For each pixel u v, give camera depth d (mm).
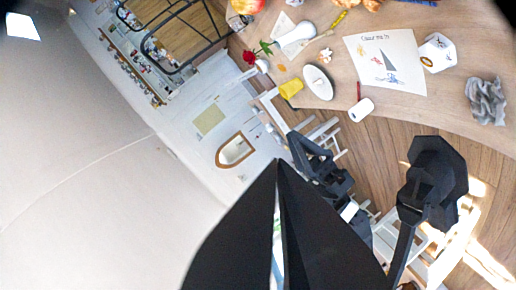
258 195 61
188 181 4296
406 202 346
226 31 2493
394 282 363
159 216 2489
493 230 471
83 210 1306
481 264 625
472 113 135
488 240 532
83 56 2322
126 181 2231
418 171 312
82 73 2140
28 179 739
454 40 85
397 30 175
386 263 1249
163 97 3936
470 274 792
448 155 248
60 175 1144
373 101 408
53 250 788
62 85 1493
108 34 2612
